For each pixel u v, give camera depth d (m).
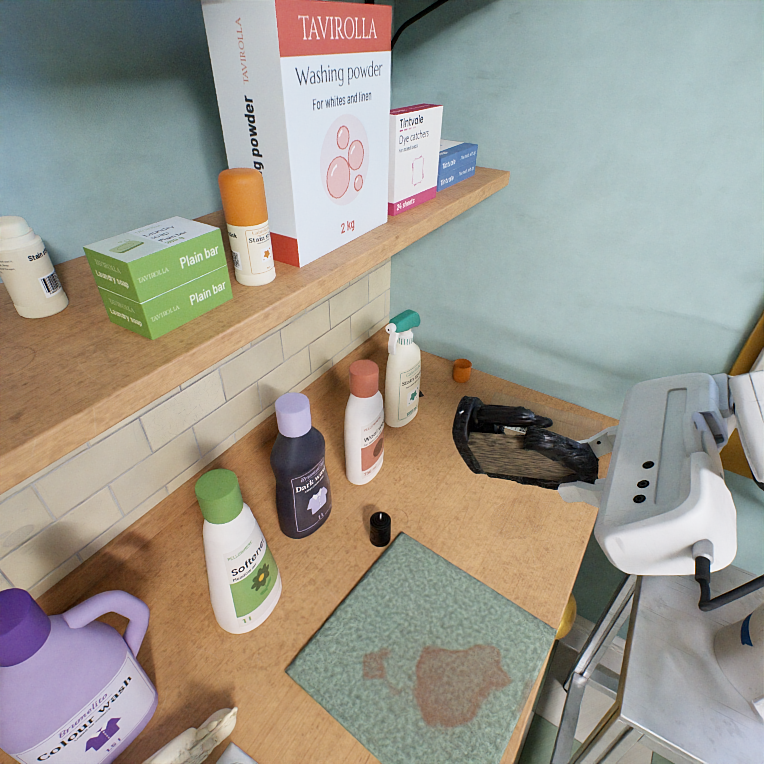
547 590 0.727
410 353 0.925
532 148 0.873
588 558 1.309
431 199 0.756
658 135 0.762
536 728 1.341
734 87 0.687
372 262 0.597
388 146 0.609
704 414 0.380
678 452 0.354
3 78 0.448
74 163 0.522
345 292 1.047
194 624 0.678
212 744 0.545
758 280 0.785
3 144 0.464
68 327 0.427
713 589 0.901
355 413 0.792
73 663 0.461
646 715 0.734
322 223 0.546
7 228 0.396
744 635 0.761
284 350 0.933
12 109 0.461
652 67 0.725
